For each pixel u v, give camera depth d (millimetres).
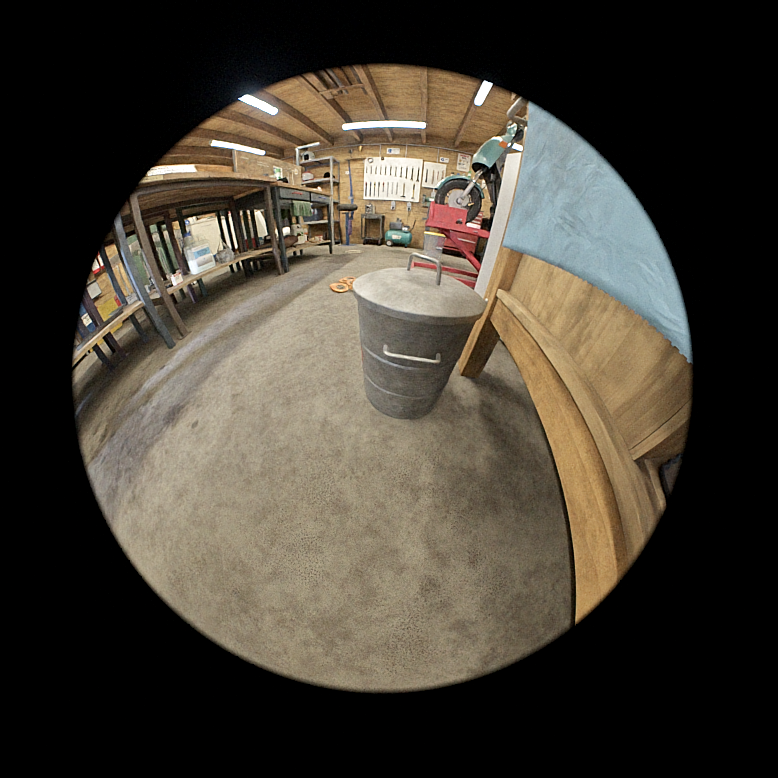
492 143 652
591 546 75
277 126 1159
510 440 429
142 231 293
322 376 563
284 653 94
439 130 1481
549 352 207
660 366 60
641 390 81
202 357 601
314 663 91
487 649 102
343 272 1483
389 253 2464
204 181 454
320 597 188
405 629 154
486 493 335
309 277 1370
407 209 2796
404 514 309
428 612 175
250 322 808
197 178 397
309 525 280
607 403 122
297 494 320
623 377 104
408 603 190
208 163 1275
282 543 247
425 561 245
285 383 532
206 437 371
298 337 713
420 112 1093
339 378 561
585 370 161
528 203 69
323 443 408
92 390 347
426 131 1577
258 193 988
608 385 124
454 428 455
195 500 257
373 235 3315
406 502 326
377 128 1606
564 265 53
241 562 201
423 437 435
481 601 178
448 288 283
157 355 601
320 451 393
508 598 171
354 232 3311
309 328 766
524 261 302
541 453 395
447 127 1352
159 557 133
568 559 192
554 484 329
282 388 517
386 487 347
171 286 655
